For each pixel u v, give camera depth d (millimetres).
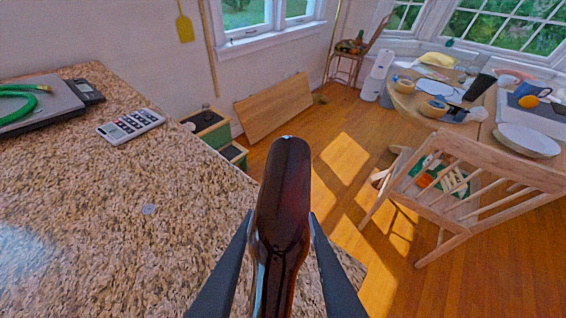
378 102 2611
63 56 838
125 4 906
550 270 1224
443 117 991
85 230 369
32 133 545
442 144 736
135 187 442
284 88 2040
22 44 745
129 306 295
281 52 1895
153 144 542
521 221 1459
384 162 1816
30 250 340
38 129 557
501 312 1057
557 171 591
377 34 2067
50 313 284
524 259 1263
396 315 1021
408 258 1226
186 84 1319
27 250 340
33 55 777
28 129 535
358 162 1796
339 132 2099
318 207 1444
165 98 1257
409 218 1423
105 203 410
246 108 1735
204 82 1415
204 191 445
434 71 1444
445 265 1209
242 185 462
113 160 493
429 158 1093
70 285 309
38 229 366
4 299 292
